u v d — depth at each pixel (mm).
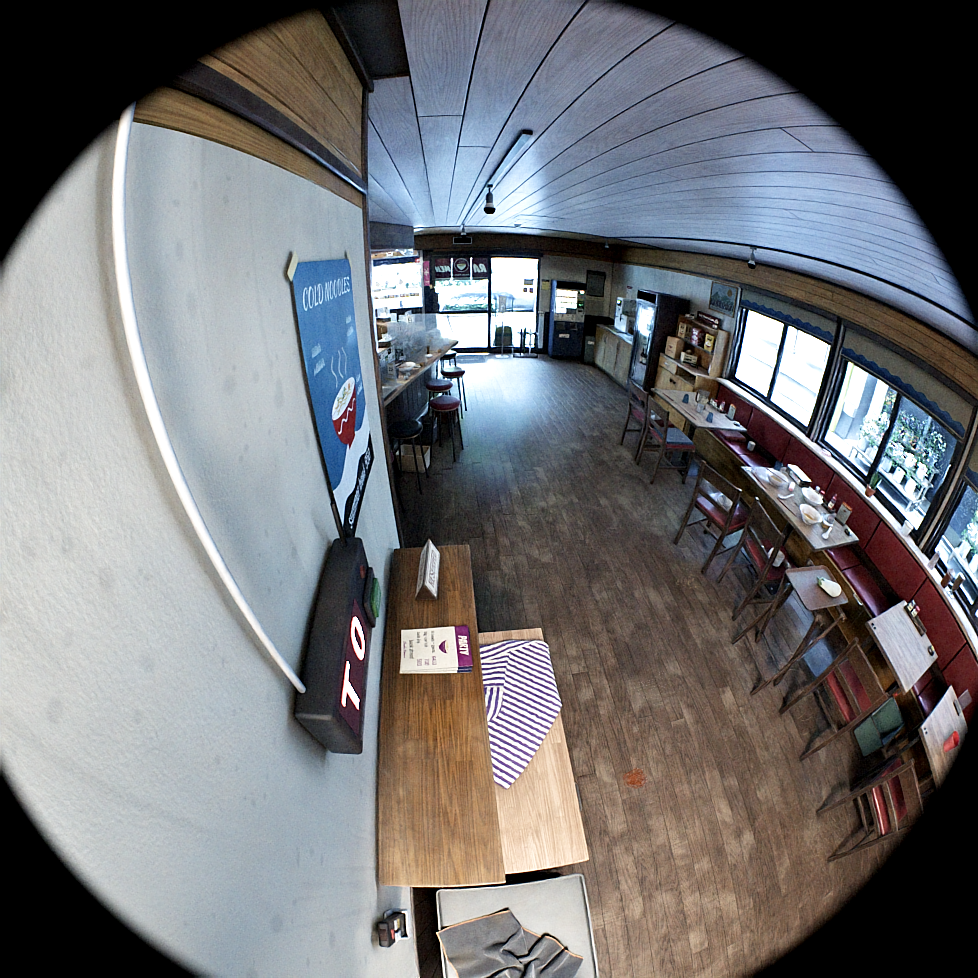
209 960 57
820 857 786
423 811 520
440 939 533
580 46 253
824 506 2154
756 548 2203
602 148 853
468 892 673
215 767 172
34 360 64
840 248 889
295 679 307
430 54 312
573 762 1639
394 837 477
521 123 714
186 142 99
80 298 81
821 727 1469
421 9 154
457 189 1807
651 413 3866
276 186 244
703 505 2596
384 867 429
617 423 4747
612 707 1874
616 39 202
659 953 698
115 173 57
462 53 315
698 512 3252
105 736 92
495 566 2762
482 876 424
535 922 586
